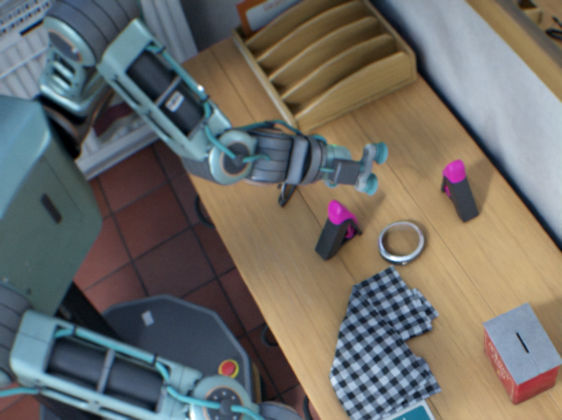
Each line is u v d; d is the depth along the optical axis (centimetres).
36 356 71.6
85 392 74.0
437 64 137.3
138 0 82.4
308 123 136.2
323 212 131.4
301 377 120.9
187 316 186.3
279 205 132.2
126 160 236.2
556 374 114.6
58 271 113.9
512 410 118.2
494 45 113.2
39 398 156.9
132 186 232.2
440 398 119.1
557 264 126.7
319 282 126.6
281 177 104.2
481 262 127.1
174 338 184.4
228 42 147.4
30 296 108.7
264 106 140.4
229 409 79.7
